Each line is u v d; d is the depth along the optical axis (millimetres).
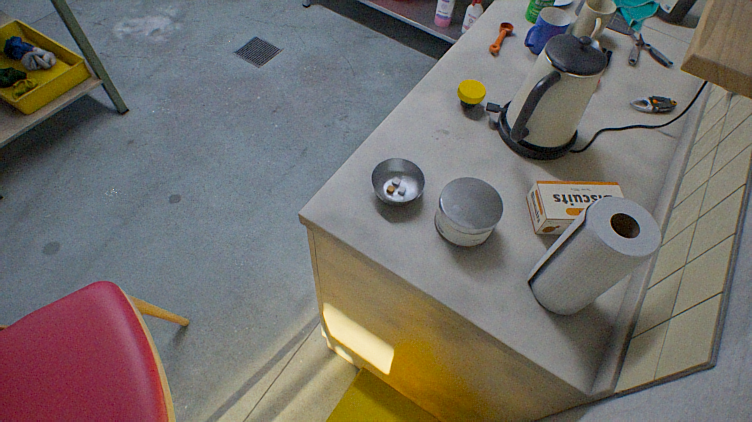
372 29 2632
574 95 835
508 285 794
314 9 2700
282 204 1912
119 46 2390
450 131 991
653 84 1133
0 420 923
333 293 1091
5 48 1936
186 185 1930
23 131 1766
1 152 1955
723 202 649
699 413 453
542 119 892
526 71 1125
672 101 1078
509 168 944
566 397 753
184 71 2320
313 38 2546
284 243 1809
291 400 1487
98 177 1920
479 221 771
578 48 826
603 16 1130
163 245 1765
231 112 2185
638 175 960
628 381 618
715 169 747
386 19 2696
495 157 959
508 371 815
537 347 735
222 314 1630
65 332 1029
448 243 830
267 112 2202
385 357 1244
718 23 444
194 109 2178
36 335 1022
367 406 928
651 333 633
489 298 777
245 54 2425
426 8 2404
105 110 2133
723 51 418
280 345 1584
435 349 958
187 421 1431
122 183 1912
